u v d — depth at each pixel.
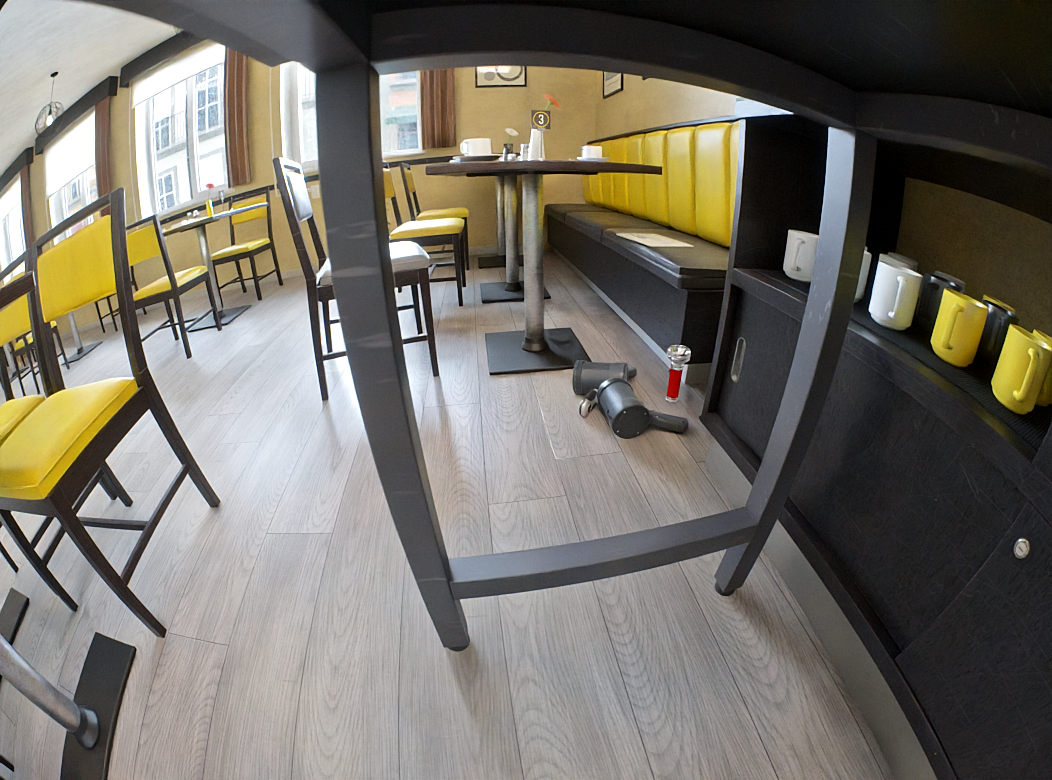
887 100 0.242
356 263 0.303
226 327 2.194
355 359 0.343
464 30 0.225
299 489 0.968
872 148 0.313
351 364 0.344
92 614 0.461
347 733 0.461
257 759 0.370
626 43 0.247
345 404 1.349
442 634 0.587
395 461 0.404
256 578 0.706
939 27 0.085
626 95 2.426
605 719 0.515
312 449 1.122
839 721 0.424
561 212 2.778
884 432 0.457
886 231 0.778
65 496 0.340
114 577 0.418
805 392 0.475
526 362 1.579
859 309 0.572
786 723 0.454
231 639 0.562
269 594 0.677
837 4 0.127
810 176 0.689
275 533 0.827
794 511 0.656
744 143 0.644
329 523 0.875
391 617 0.677
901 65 0.166
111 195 0.454
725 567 0.690
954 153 0.316
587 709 0.533
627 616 0.690
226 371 1.609
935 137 0.205
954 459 0.330
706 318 1.320
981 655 0.211
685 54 0.256
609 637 0.653
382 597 0.714
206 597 0.630
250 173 2.668
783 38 0.214
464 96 2.863
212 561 0.718
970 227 0.545
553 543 0.853
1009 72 0.069
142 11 0.054
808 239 0.653
